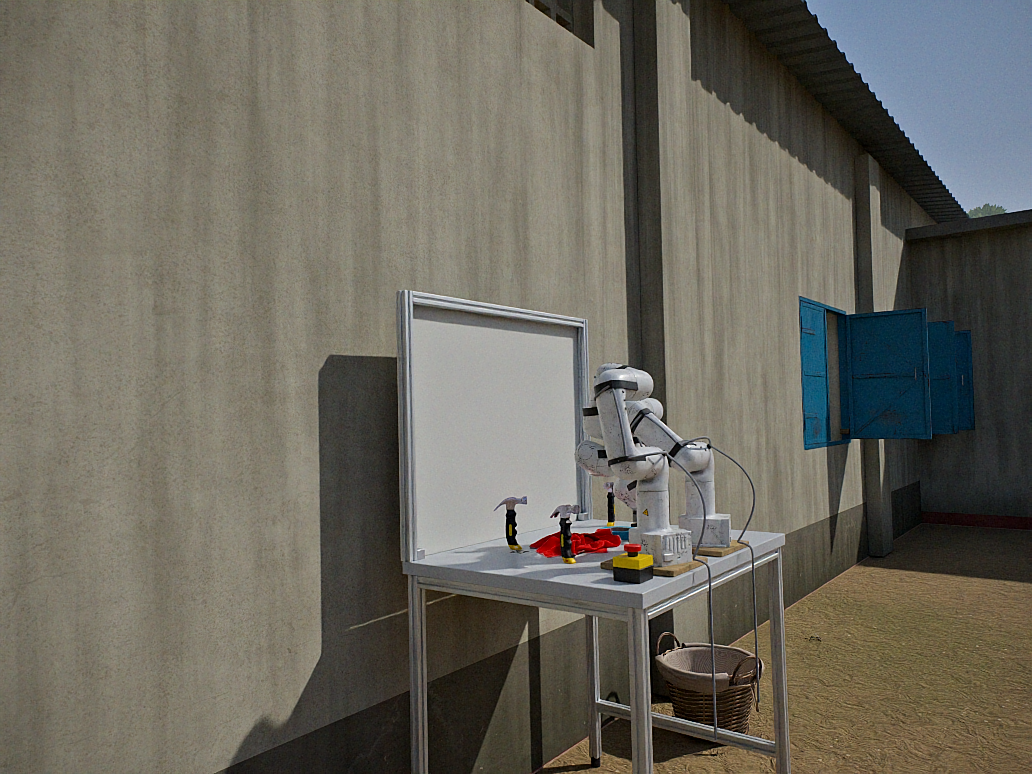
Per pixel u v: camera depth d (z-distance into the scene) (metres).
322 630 1.993
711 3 4.204
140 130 1.667
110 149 1.616
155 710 1.646
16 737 1.444
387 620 2.172
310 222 2.012
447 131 2.453
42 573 1.485
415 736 2.041
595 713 2.724
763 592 4.505
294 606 1.928
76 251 1.554
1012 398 7.771
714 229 4.137
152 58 1.696
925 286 8.249
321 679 1.986
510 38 2.739
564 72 3.012
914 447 8.112
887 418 5.976
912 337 5.883
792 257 5.168
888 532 6.542
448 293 2.426
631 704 1.647
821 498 5.477
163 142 1.706
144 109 1.676
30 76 1.504
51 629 1.494
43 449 1.493
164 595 1.669
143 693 1.628
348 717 2.051
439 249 2.401
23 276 1.478
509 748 2.584
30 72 1.505
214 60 1.814
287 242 1.952
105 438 1.583
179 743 1.686
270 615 1.873
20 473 1.461
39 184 1.507
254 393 1.860
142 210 1.663
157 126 1.697
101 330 1.585
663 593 1.701
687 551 1.868
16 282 1.469
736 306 4.348
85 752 1.536
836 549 5.716
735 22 4.477
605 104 3.257
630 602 1.639
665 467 1.892
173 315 1.707
